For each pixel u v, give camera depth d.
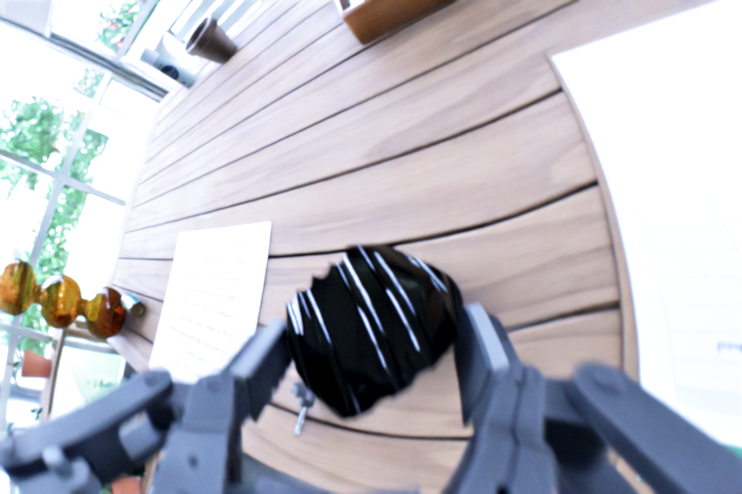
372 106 0.226
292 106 0.341
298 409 0.165
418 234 0.151
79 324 0.997
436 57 0.165
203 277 0.365
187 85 0.747
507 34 0.083
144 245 0.597
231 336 0.272
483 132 0.116
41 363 0.772
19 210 1.066
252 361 0.066
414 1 0.171
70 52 1.379
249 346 0.080
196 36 0.617
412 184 0.169
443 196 0.141
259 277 0.278
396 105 0.201
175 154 0.648
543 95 0.055
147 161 0.840
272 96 0.390
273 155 0.340
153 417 0.058
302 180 0.281
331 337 0.064
